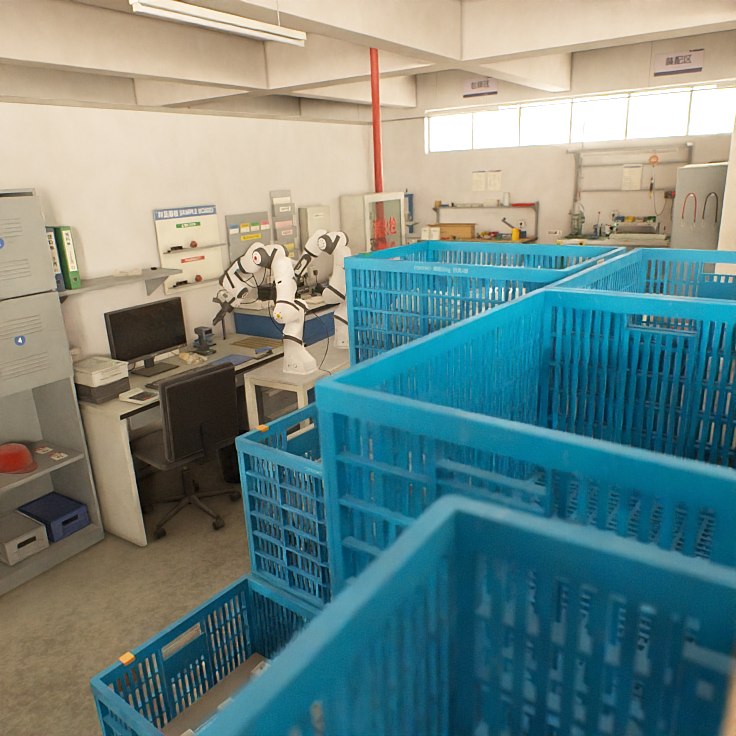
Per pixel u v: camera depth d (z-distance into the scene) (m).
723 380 0.957
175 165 3.844
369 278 1.722
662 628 0.349
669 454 1.038
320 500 1.299
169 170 3.813
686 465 0.447
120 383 3.171
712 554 0.448
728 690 0.338
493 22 5.581
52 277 2.851
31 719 2.193
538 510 0.535
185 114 3.856
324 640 0.295
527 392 1.105
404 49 5.172
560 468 0.504
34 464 3.033
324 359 3.676
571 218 9.057
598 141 8.678
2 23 4.734
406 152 10.220
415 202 10.382
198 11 3.059
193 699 1.438
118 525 3.273
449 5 5.510
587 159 8.715
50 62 5.070
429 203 10.245
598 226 8.696
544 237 9.351
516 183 9.360
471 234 9.581
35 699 2.278
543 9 5.326
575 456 0.493
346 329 3.886
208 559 3.071
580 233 8.714
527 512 0.549
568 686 0.396
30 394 3.258
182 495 3.465
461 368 0.897
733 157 4.575
